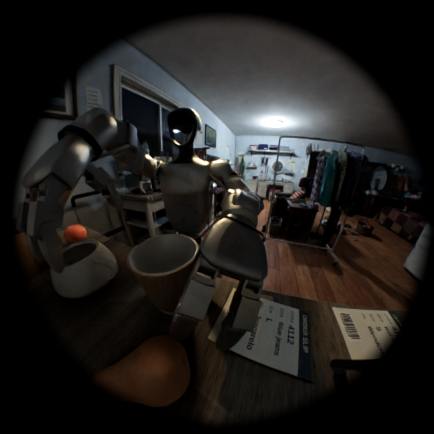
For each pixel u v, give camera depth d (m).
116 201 0.195
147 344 0.103
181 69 1.238
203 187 0.455
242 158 4.866
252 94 1.819
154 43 0.804
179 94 1.583
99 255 0.207
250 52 0.964
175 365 0.093
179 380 0.084
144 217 1.300
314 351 0.134
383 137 2.241
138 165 0.310
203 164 0.446
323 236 1.933
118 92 0.858
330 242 2.045
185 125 0.394
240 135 4.627
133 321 0.169
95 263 0.194
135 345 0.138
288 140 4.148
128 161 0.261
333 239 2.144
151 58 0.993
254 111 2.480
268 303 0.213
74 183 0.108
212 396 0.097
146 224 1.156
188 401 0.091
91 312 0.166
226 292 0.238
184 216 0.500
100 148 0.141
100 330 0.145
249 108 2.357
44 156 0.090
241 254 0.137
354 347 0.125
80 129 0.111
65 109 0.565
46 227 0.084
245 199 0.200
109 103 0.835
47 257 0.087
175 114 0.361
